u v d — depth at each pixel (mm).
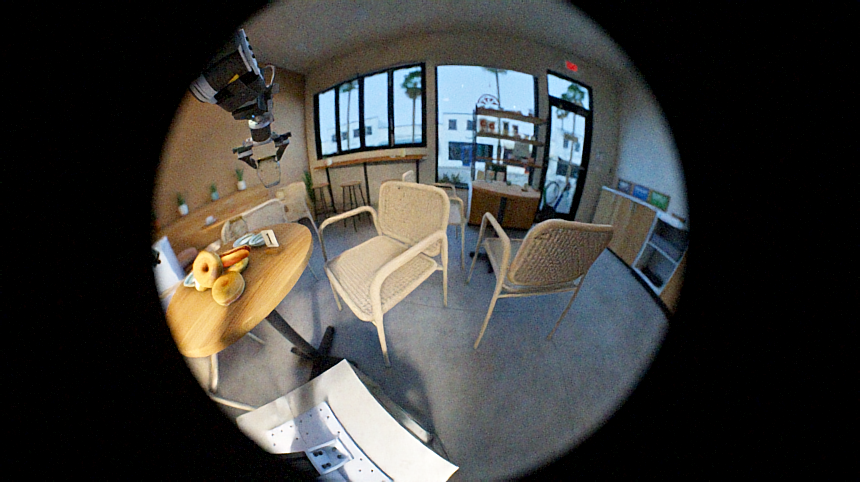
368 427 148
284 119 1669
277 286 213
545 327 692
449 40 1181
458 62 1309
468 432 274
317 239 1815
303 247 346
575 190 1765
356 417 166
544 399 308
